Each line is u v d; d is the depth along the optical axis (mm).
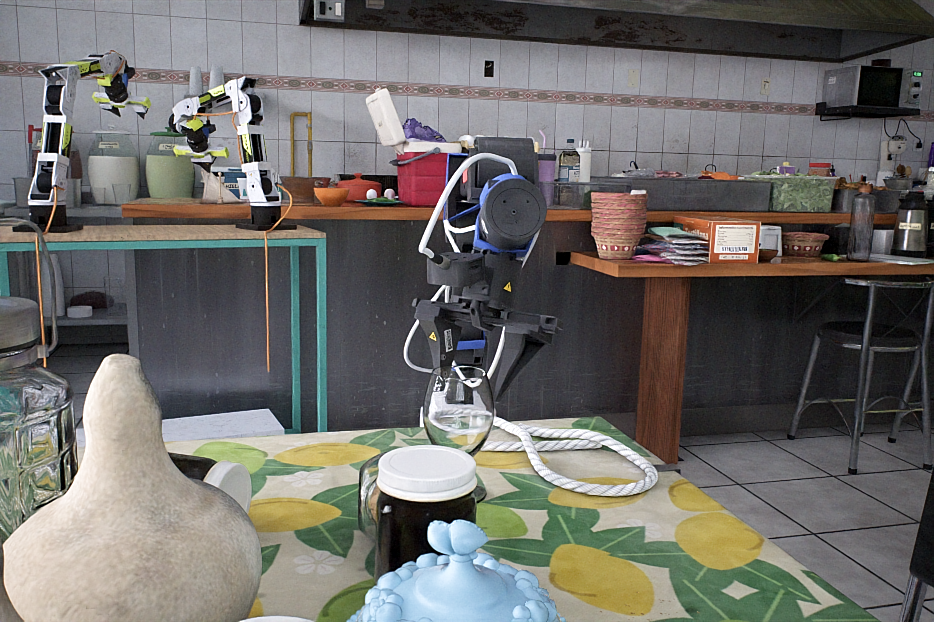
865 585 2153
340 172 4957
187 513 478
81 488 468
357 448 964
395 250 2880
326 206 2774
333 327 2873
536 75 5167
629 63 5315
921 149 6013
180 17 4577
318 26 4760
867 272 2953
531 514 791
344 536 732
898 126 5909
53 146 2295
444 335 856
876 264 2957
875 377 3530
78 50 4473
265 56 4729
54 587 429
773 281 3309
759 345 3346
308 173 4799
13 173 4497
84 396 3691
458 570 419
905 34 4852
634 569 686
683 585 661
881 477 2940
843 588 2134
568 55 5199
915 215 3163
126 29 4516
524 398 3113
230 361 2800
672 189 3109
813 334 3406
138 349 2713
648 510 807
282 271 2792
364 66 4883
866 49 5453
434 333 847
